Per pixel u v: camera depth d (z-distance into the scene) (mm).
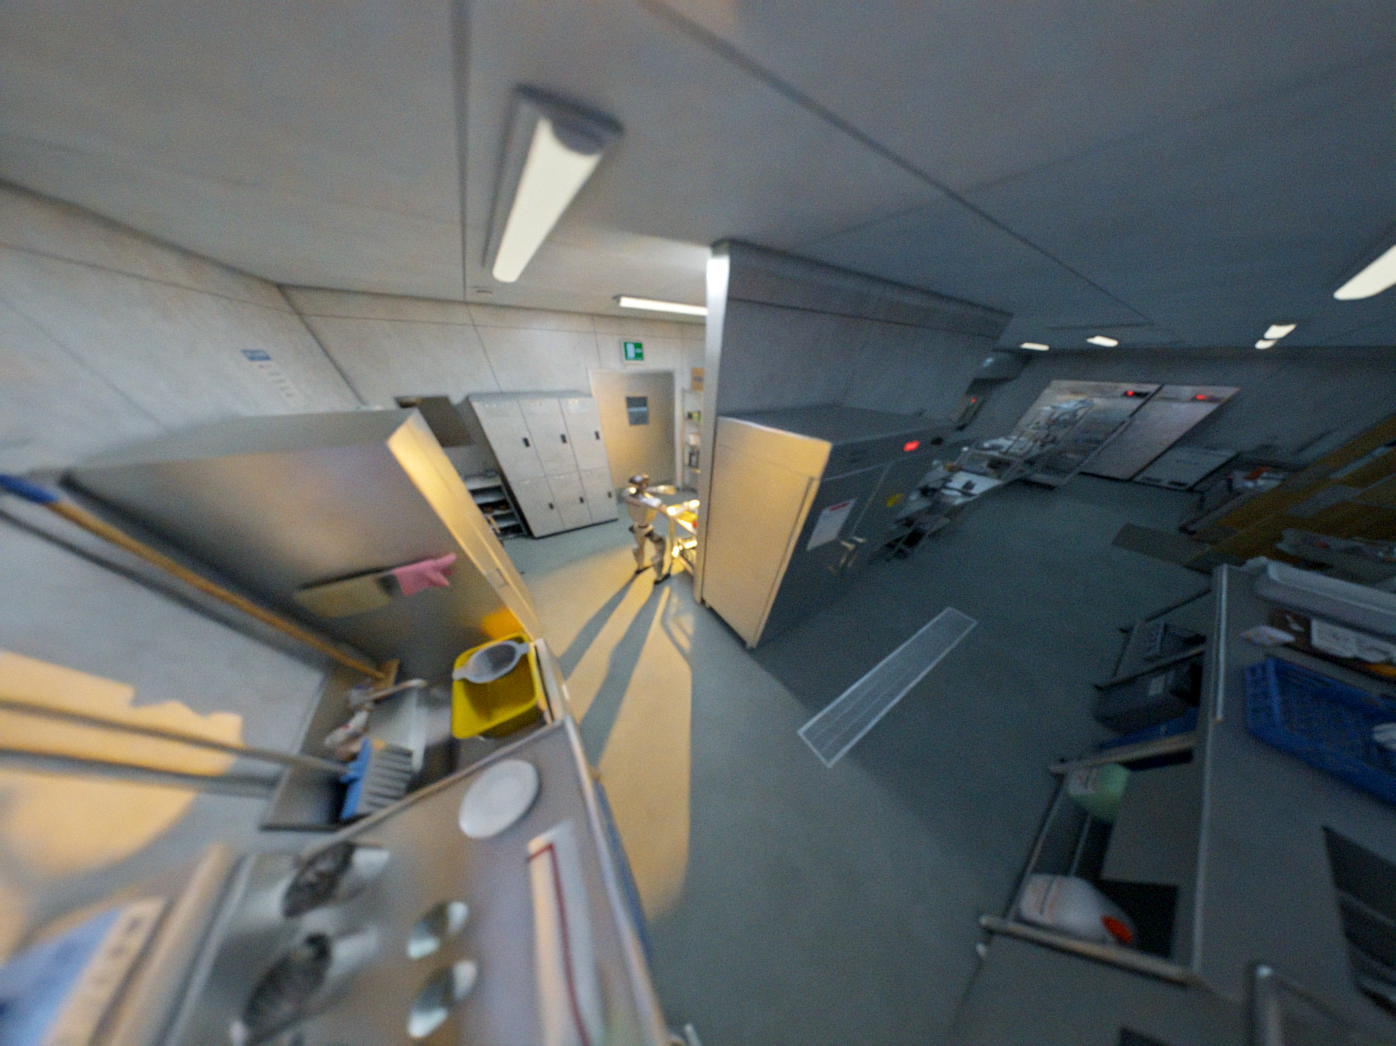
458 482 1496
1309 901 667
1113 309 1852
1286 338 3136
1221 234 810
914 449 1240
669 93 421
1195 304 1659
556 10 324
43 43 373
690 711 1638
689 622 2192
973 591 2562
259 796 680
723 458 1384
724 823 1245
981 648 2046
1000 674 1876
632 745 1488
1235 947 612
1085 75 381
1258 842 750
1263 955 604
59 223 782
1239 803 817
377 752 957
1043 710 1685
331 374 1901
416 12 329
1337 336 2904
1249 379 4317
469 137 517
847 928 1020
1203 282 1248
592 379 2867
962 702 1715
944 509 2469
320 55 379
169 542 718
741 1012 885
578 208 755
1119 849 876
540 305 2227
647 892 1080
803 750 1485
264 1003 503
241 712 712
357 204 765
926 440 1247
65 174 660
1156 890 1110
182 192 725
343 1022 523
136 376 803
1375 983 701
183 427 866
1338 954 607
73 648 521
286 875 645
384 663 1173
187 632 679
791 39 347
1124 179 587
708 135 499
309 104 456
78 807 463
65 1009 323
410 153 562
